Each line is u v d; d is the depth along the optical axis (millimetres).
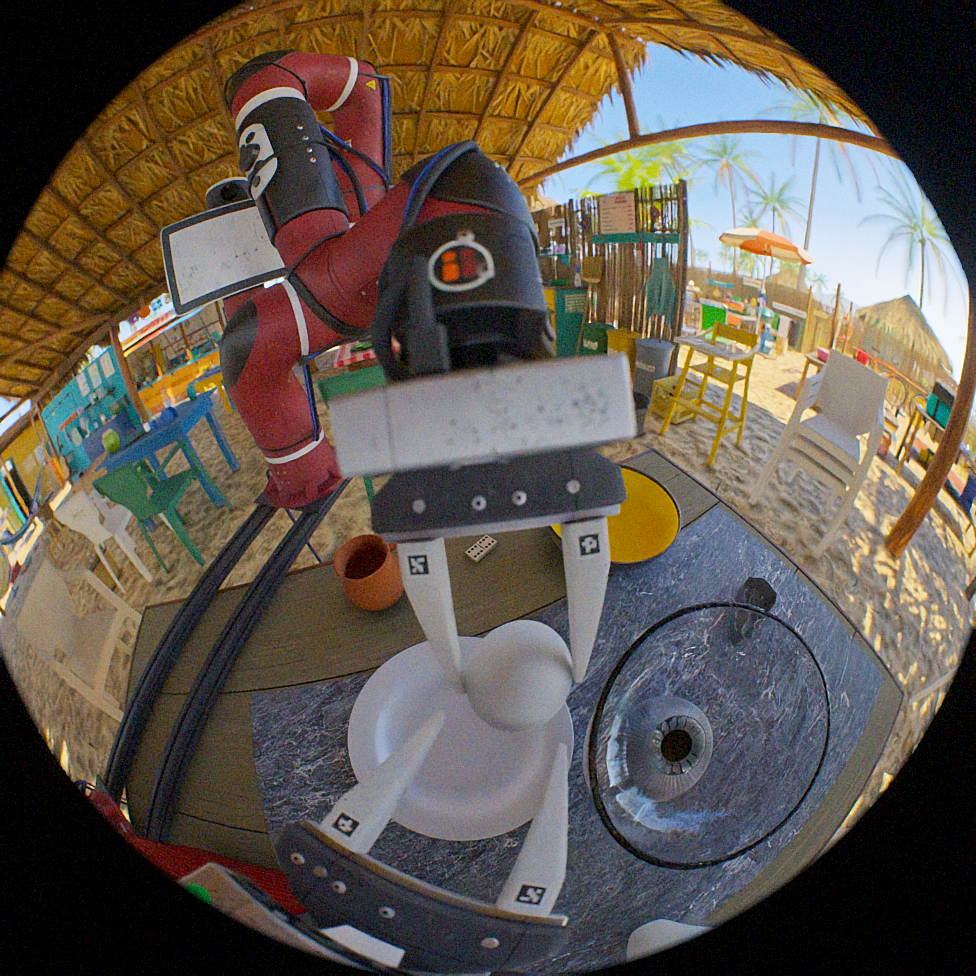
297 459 508
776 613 273
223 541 1494
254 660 299
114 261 1412
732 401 2448
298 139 142
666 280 2043
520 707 120
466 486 136
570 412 81
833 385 951
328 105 191
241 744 193
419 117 1981
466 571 427
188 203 1666
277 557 423
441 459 85
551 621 350
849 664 148
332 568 442
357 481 1906
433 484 137
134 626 860
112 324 2143
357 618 369
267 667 294
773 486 1437
